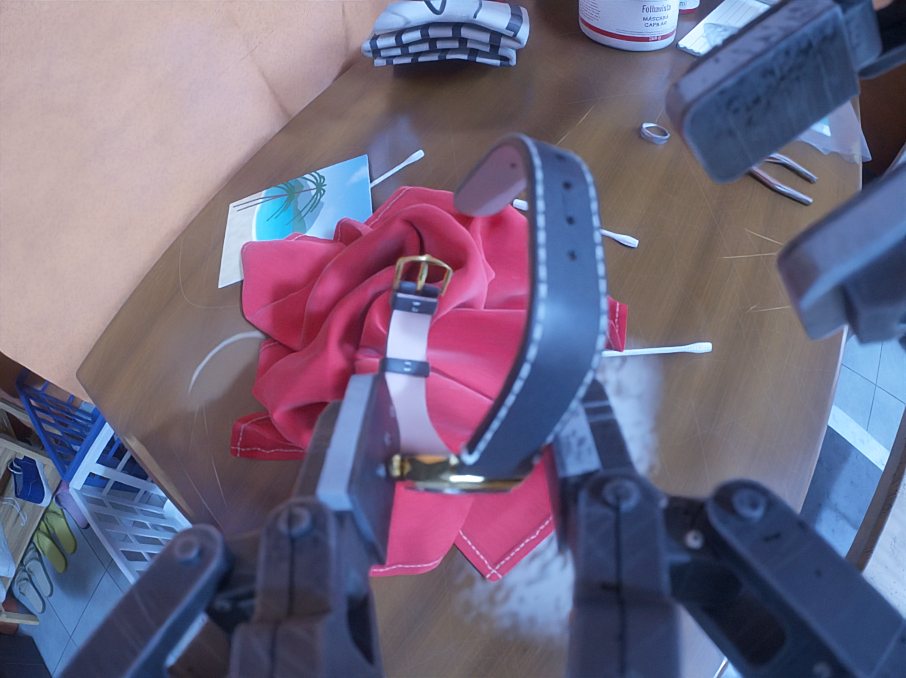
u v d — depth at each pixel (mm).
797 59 54
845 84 57
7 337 240
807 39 50
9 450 853
